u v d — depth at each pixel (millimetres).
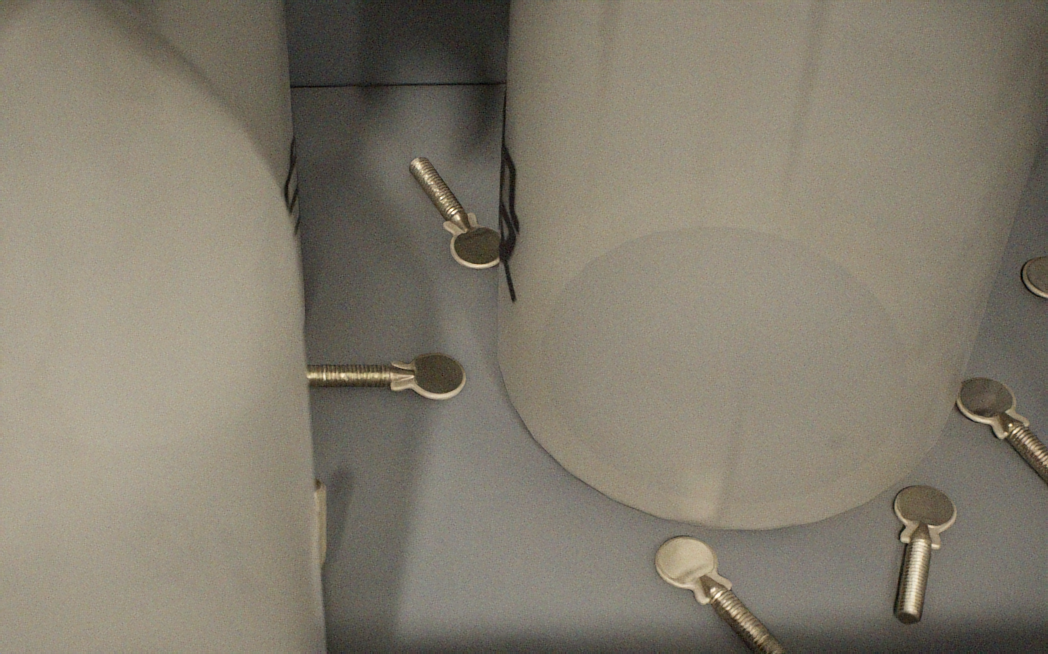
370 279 371
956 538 339
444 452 348
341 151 390
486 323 365
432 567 334
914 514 339
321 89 399
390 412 353
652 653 325
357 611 329
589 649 326
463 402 355
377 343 362
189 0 278
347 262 373
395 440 350
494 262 371
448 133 393
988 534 340
